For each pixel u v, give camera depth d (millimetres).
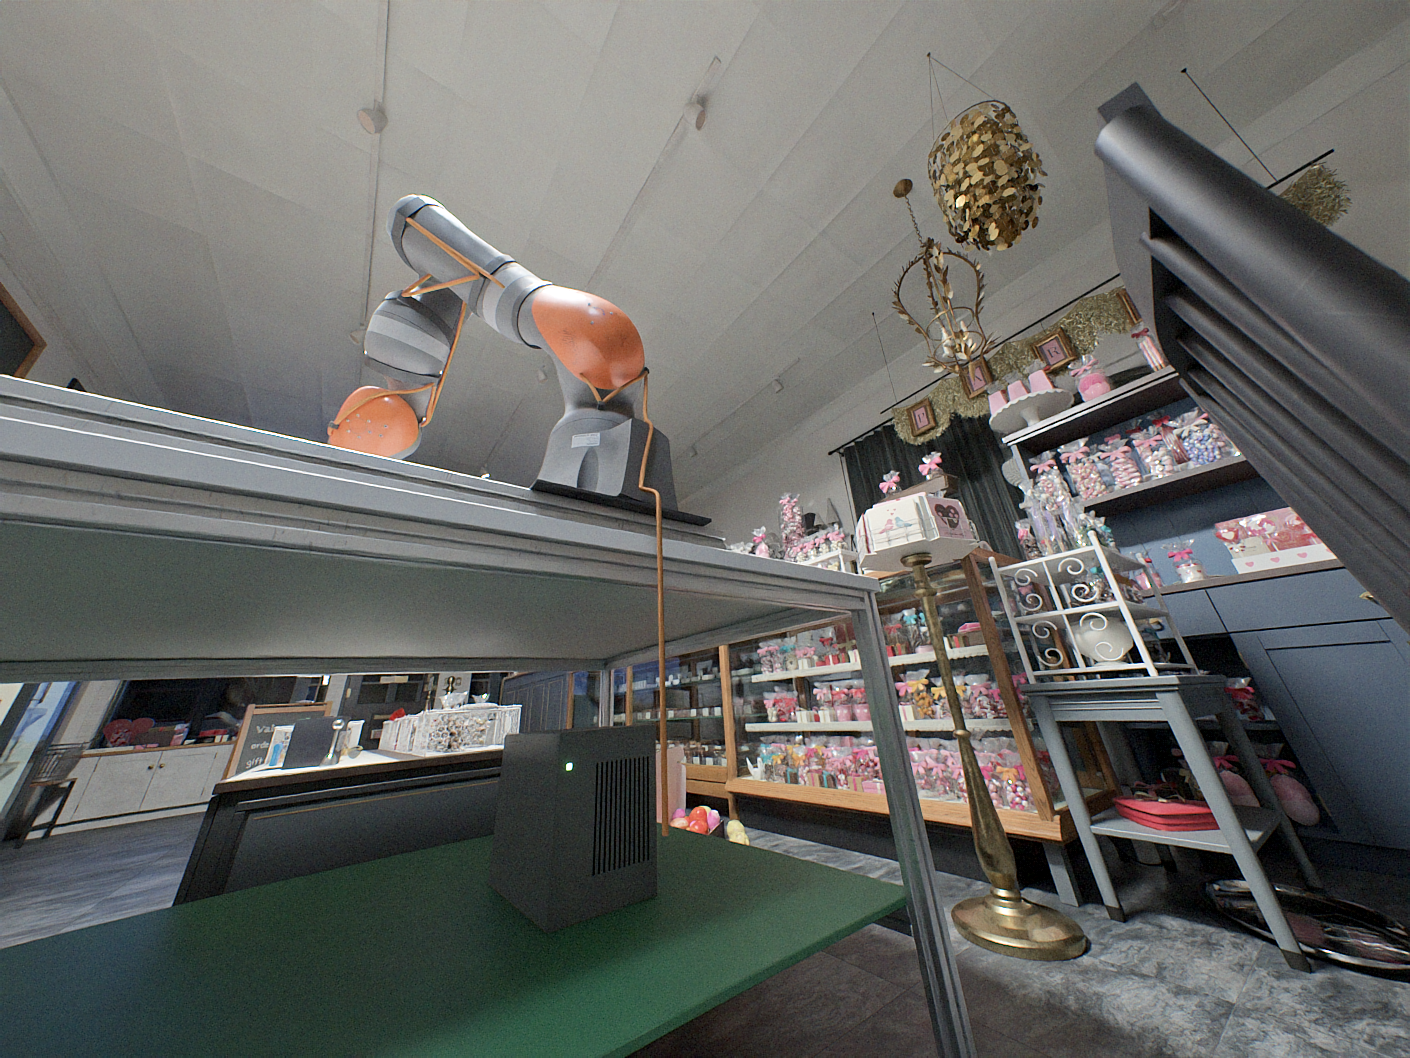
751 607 1080
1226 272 234
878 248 3474
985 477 3683
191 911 1025
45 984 776
